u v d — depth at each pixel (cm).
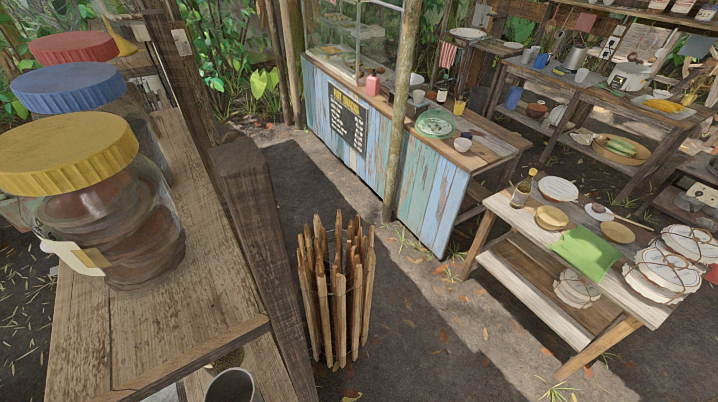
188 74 94.9
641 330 190.1
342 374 167.0
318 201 268.6
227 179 18.5
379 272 215.8
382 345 178.9
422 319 191.1
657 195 248.4
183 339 26.7
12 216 67.6
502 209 159.3
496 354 176.9
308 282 123.1
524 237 203.7
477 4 379.8
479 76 406.4
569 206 162.2
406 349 177.5
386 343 179.8
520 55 327.6
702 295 209.5
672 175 236.5
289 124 362.6
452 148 179.2
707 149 347.3
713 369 174.8
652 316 117.6
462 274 206.8
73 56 36.9
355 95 238.9
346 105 254.4
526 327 189.2
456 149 176.6
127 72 104.8
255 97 340.6
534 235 146.5
